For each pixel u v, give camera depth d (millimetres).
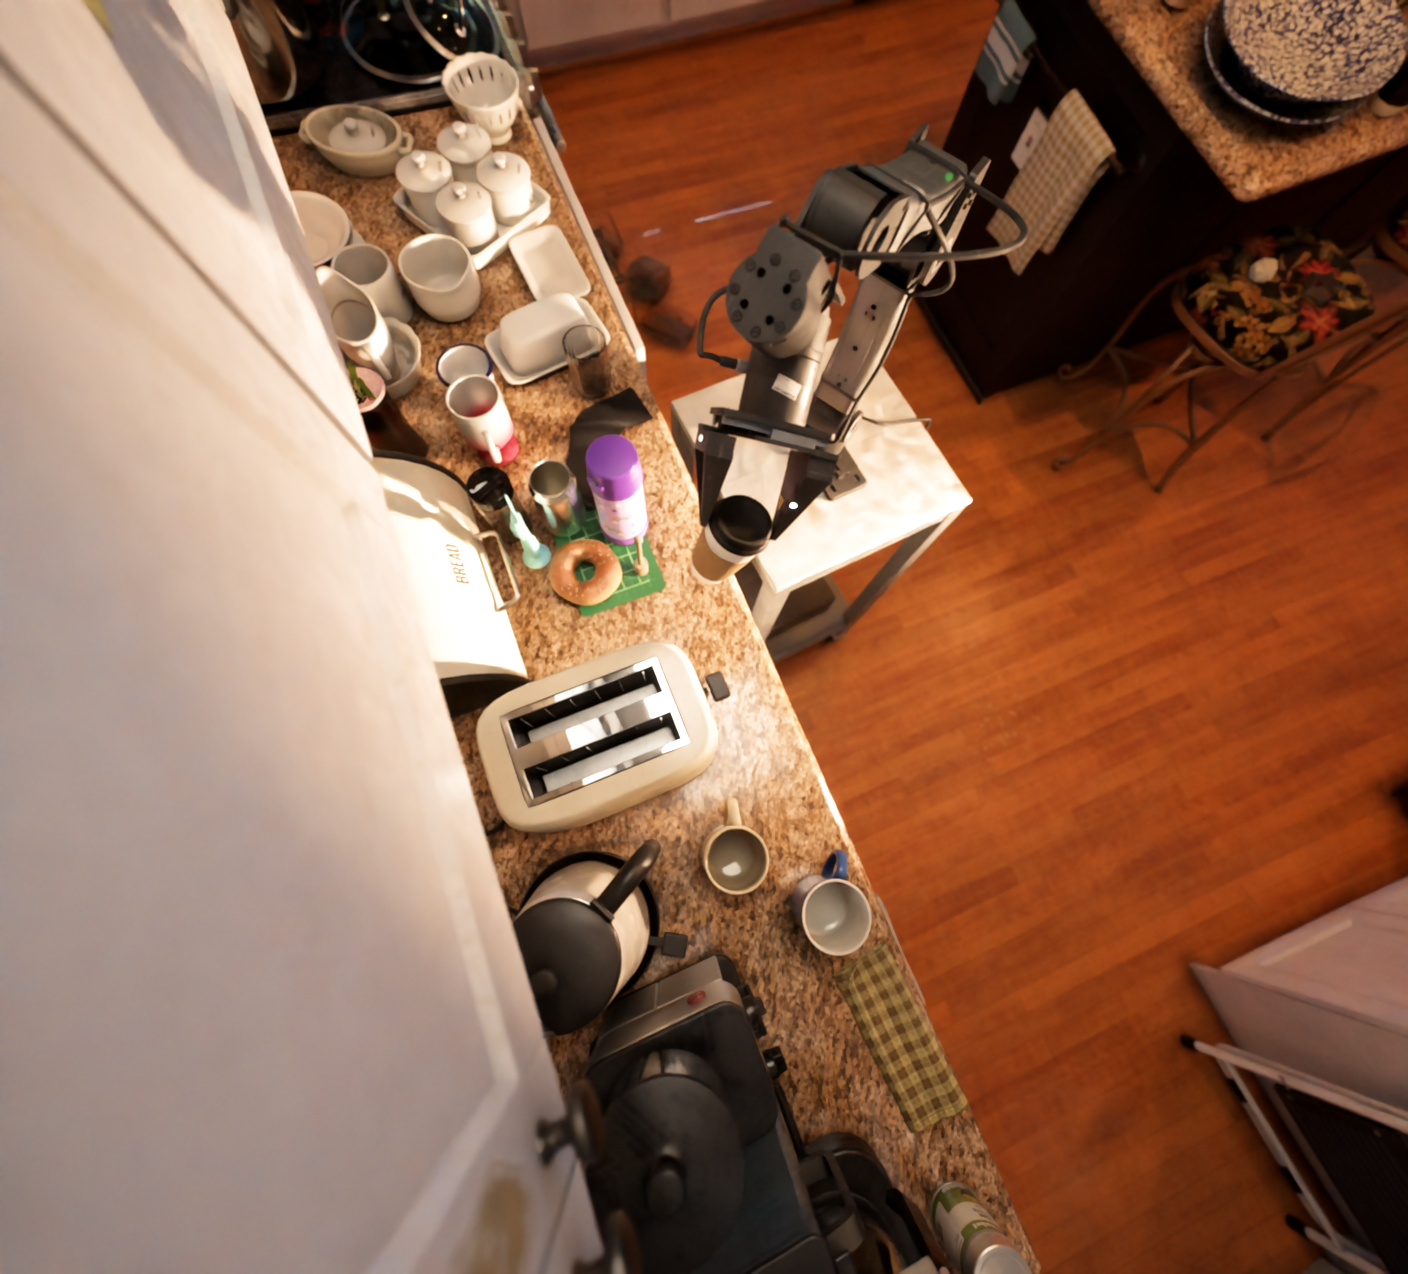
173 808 156
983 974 1620
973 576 1950
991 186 1806
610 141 2389
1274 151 1239
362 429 429
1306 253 1579
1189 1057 1597
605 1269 266
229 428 257
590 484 773
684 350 2130
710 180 2365
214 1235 131
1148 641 1924
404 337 968
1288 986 1408
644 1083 464
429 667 379
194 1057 139
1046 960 1639
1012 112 1669
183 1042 137
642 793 662
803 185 2388
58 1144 111
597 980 555
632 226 2276
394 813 273
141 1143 123
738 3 2446
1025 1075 1560
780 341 434
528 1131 273
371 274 981
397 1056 209
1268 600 1991
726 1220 443
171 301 240
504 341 956
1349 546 2066
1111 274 1737
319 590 282
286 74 1057
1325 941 1525
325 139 1084
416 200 1014
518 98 1090
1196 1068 1591
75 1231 110
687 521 936
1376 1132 1242
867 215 450
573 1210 292
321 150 1052
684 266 2237
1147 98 1363
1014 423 2129
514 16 2234
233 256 320
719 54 2561
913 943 1631
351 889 218
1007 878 1693
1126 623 1937
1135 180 1433
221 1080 143
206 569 205
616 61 2512
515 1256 226
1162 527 2046
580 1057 727
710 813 816
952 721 1811
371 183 1085
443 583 758
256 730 199
